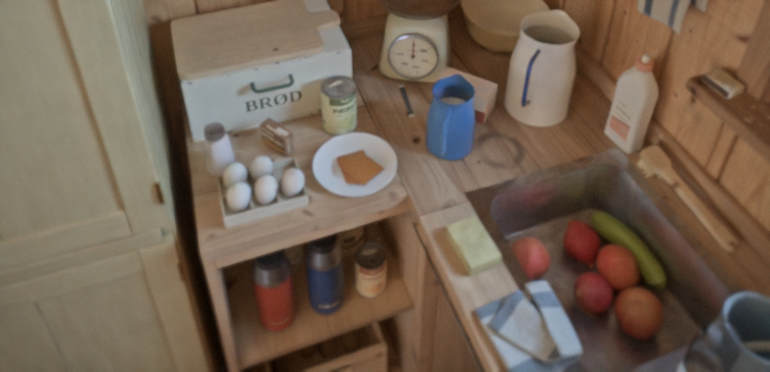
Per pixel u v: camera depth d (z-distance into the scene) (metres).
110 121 0.989
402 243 1.504
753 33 1.077
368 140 1.353
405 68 1.506
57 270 1.107
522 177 1.292
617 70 1.479
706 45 1.204
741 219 1.176
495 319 1.022
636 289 1.174
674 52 1.293
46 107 0.944
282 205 1.192
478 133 1.397
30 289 1.108
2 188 0.989
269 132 1.319
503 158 1.337
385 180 1.260
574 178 1.328
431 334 1.517
